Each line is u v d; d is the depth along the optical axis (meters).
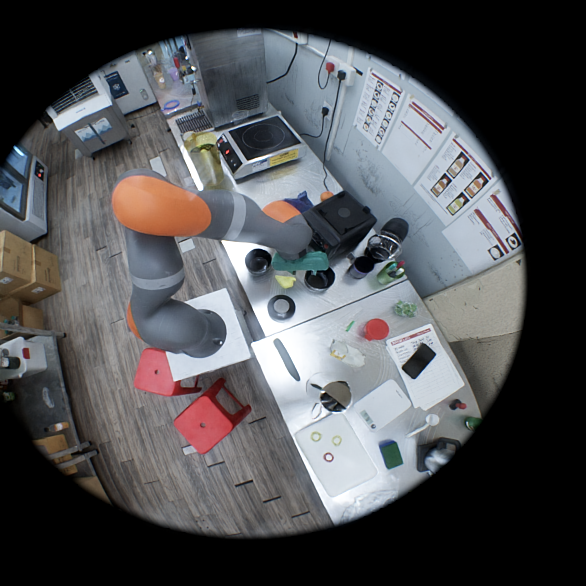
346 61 0.849
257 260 1.107
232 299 1.303
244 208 0.569
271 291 1.065
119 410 1.699
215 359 1.054
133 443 1.612
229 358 1.050
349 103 1.001
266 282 1.081
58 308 2.032
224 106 1.311
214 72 1.099
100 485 1.357
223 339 1.059
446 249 0.887
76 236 2.274
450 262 0.893
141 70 2.359
